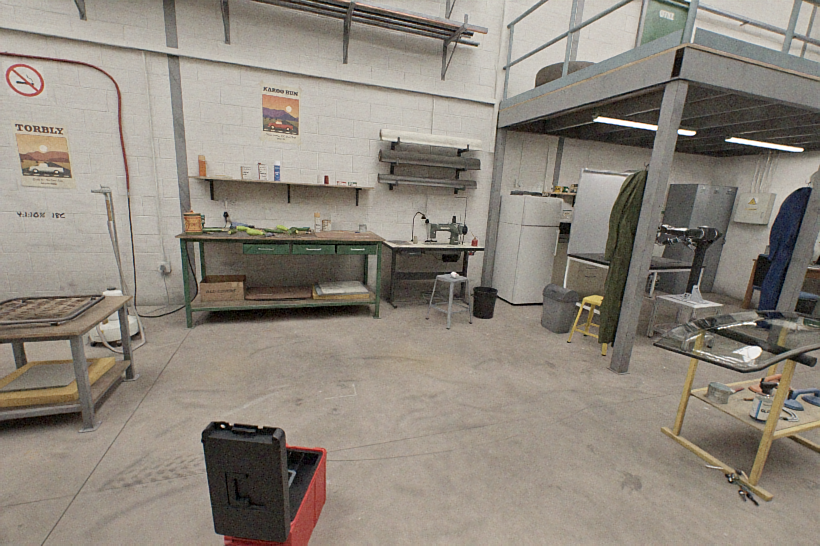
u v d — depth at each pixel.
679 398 2.712
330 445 1.999
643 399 2.668
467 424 2.254
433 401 2.481
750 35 5.770
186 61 3.600
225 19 3.612
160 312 3.822
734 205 5.926
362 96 4.184
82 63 3.343
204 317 3.756
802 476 1.976
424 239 4.840
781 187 5.355
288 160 4.097
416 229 4.769
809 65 2.884
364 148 4.325
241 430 1.073
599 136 5.309
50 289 3.685
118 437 1.964
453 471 1.864
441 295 4.677
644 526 1.609
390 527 1.532
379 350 3.224
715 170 6.182
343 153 4.264
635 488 1.823
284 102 3.945
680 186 5.810
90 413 1.995
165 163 3.742
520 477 1.850
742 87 2.710
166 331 3.358
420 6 4.154
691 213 5.657
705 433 2.305
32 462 1.761
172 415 2.173
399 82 4.275
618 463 1.992
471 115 4.643
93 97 3.442
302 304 3.750
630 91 2.876
